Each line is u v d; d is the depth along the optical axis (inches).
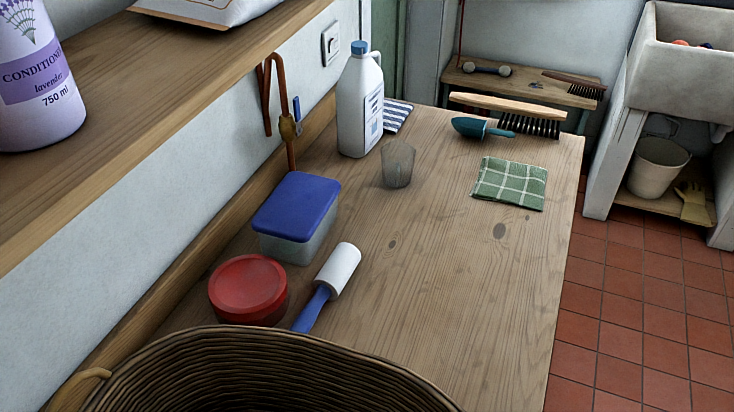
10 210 15.48
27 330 26.42
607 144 87.06
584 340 76.80
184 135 34.19
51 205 15.65
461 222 43.24
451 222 43.24
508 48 103.52
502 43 103.35
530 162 49.34
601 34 95.58
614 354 75.07
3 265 14.53
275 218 38.45
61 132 17.86
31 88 16.52
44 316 27.20
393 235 42.12
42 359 27.77
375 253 40.65
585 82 93.39
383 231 42.47
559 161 49.45
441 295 37.57
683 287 84.33
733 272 86.66
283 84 40.28
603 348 75.81
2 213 15.38
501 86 97.73
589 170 105.10
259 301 34.18
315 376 28.58
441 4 89.86
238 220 41.95
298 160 49.65
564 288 84.08
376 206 44.74
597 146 101.88
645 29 77.69
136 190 31.27
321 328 35.49
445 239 41.77
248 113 40.78
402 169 48.58
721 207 88.74
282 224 37.98
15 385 26.56
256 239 41.82
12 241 14.62
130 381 26.68
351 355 27.12
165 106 19.85
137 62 22.57
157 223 33.82
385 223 43.17
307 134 50.15
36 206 15.61
